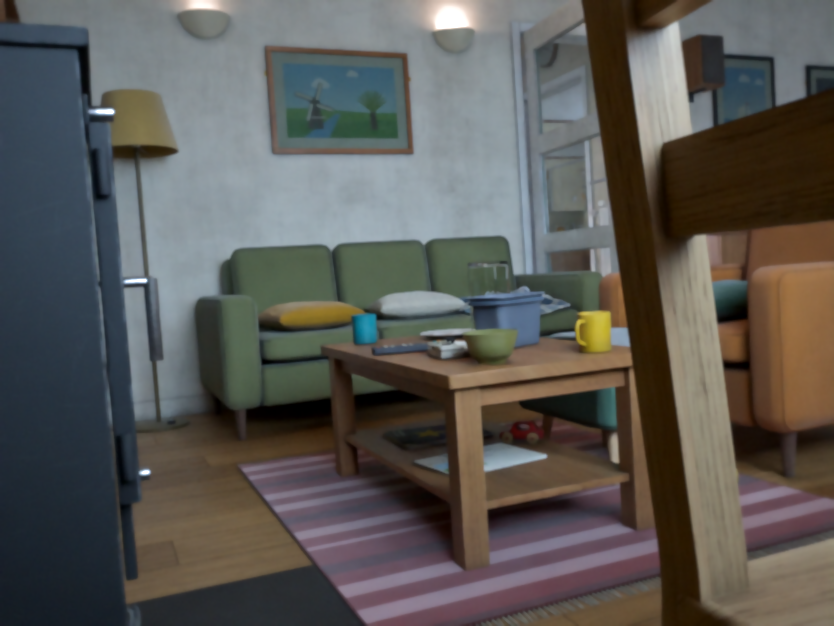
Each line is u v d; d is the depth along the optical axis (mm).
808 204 306
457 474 1616
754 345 2146
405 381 1910
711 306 416
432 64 4353
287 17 4027
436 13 4354
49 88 779
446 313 3515
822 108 296
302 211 4084
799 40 5437
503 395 1664
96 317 801
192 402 3879
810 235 2618
